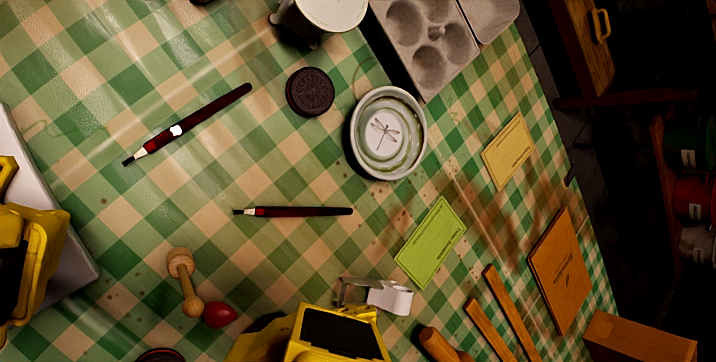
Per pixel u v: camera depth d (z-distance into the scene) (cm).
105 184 25.0
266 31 30.5
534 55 167.4
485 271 47.4
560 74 180.5
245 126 30.2
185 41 27.2
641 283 270.3
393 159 37.5
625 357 59.5
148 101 26.2
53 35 22.3
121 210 25.7
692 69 283.2
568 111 186.7
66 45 22.8
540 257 53.6
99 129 24.5
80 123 23.8
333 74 34.2
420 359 43.0
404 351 41.6
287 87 31.4
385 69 37.3
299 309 12.1
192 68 27.7
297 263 33.6
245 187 30.6
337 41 34.2
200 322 29.3
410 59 34.8
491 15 44.9
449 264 44.4
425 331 40.2
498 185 47.9
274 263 32.4
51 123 22.8
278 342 13.3
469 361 42.5
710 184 154.0
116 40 24.6
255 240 31.4
